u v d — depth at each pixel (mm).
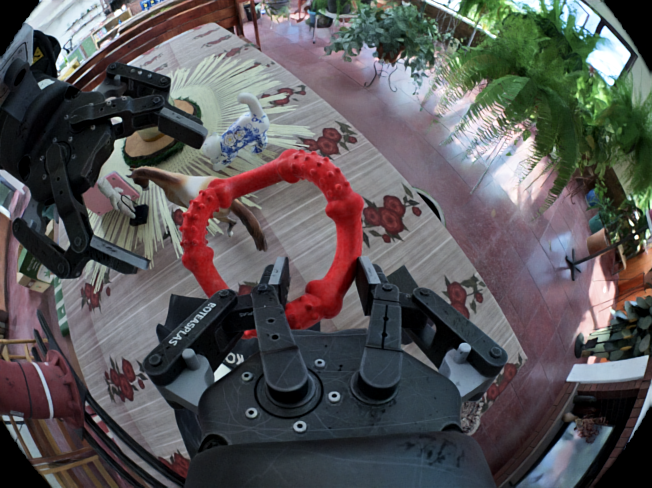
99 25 1640
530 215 1313
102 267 354
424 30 1086
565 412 629
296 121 488
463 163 1429
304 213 408
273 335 75
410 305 106
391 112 1569
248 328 108
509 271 1160
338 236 161
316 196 420
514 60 612
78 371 486
